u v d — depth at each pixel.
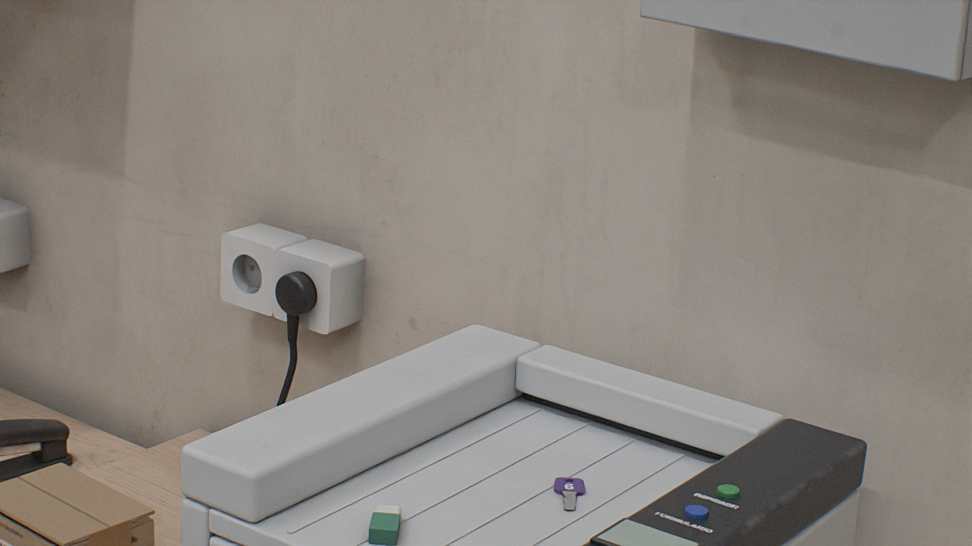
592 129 1.609
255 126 1.839
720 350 1.583
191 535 1.390
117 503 1.653
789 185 1.509
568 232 1.648
